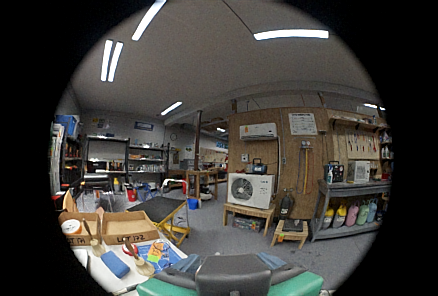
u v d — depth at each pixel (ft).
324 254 1.557
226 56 4.166
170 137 15.461
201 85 7.334
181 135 17.103
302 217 4.954
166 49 2.918
